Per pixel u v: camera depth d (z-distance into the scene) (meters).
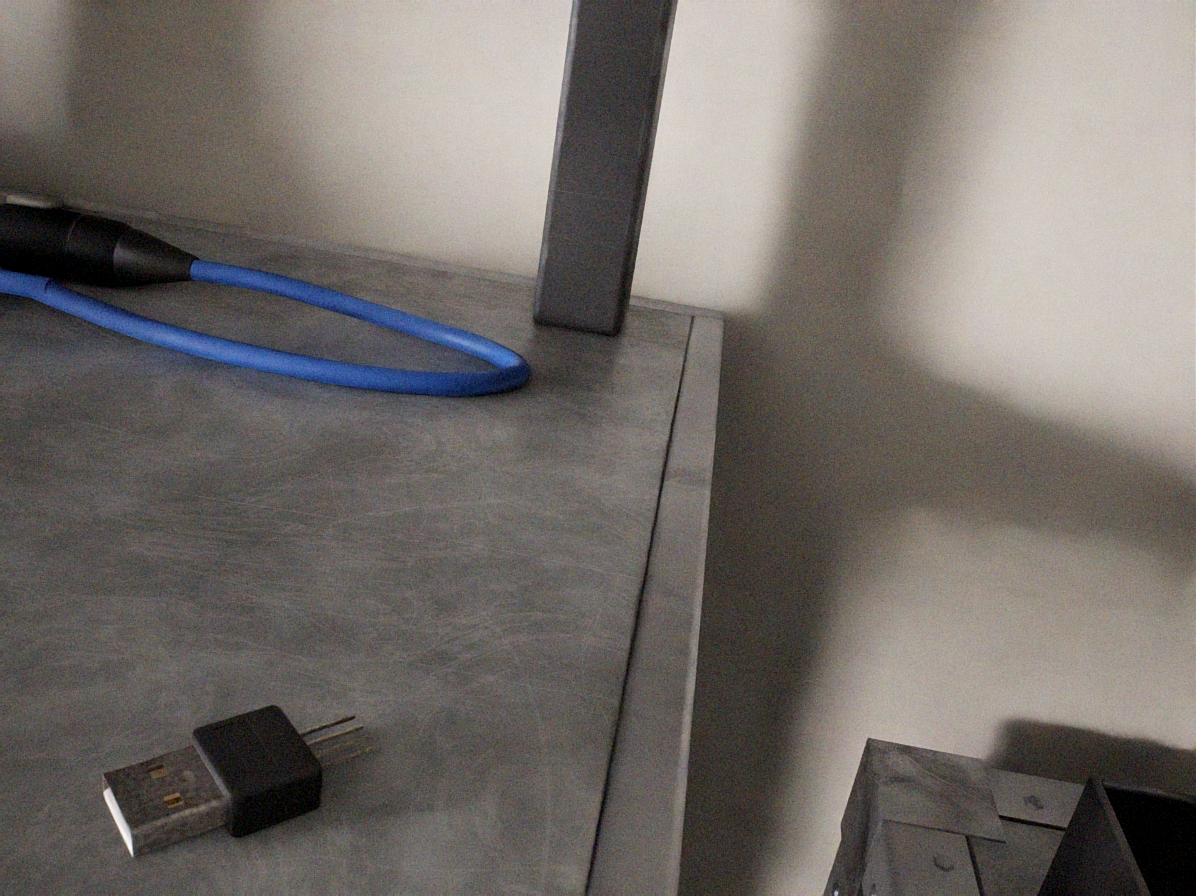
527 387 0.297
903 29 0.376
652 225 0.414
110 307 0.281
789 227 0.408
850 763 0.501
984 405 0.426
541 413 0.281
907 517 0.449
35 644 0.162
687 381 0.321
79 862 0.126
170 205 0.434
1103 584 0.450
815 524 0.455
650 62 0.315
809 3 0.376
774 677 0.487
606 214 0.334
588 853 0.141
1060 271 0.402
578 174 0.331
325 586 0.190
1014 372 0.419
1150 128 0.378
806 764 0.504
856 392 0.430
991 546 0.449
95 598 0.176
